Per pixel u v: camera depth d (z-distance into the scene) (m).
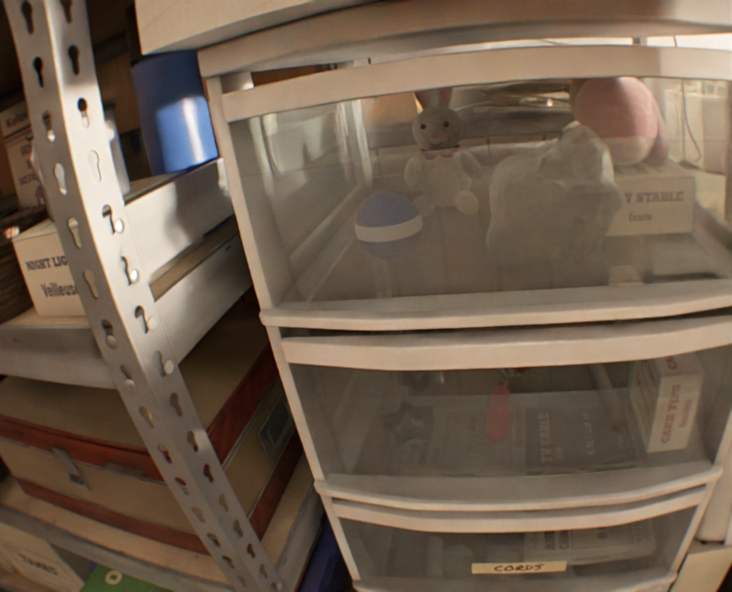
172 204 0.381
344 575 0.838
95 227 0.289
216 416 0.488
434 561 0.810
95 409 0.519
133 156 0.658
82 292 0.311
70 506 0.573
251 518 0.524
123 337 0.319
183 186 0.394
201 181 0.421
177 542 0.523
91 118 0.279
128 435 0.468
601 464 0.697
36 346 0.364
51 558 0.709
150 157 0.474
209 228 0.433
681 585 0.548
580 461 0.714
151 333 0.342
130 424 0.486
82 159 0.274
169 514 0.497
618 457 0.701
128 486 0.493
